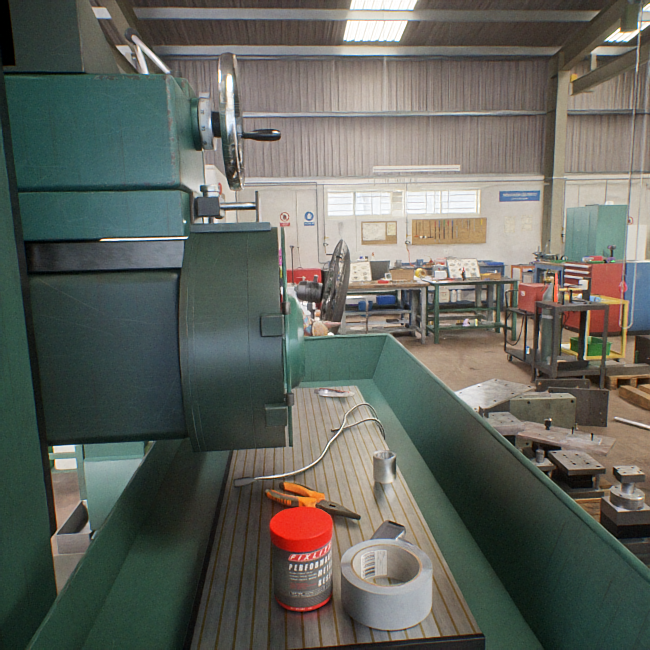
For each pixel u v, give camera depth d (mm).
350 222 10059
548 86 9944
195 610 641
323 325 2211
